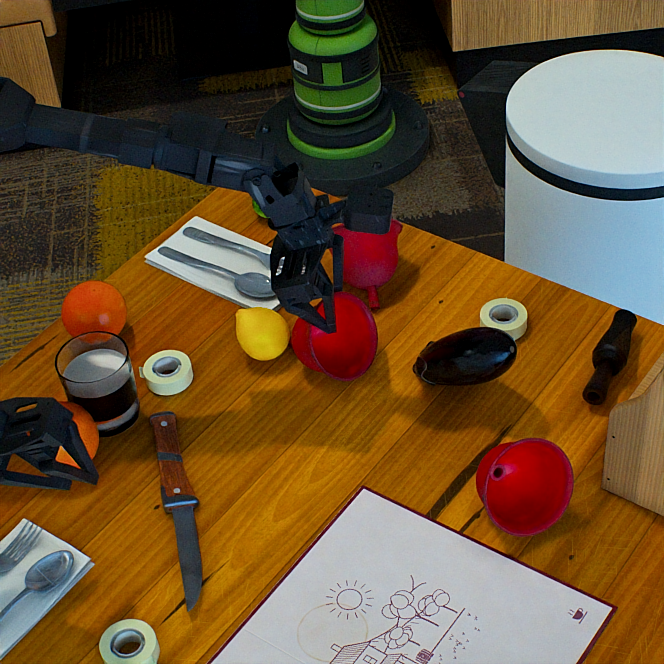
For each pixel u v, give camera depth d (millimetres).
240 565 1247
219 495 1316
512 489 1287
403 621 1183
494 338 1313
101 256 2802
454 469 1319
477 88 1982
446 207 2841
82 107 3270
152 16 3608
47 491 1335
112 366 1376
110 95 3303
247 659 1163
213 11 3584
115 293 1471
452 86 3210
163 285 1572
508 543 1243
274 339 1425
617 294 1919
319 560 1243
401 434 1361
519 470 1288
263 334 1420
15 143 1223
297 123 2936
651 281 1905
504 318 1483
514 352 1314
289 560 1248
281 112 3091
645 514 1256
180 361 1442
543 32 3104
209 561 1253
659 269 1892
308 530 1274
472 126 2029
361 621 1186
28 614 1213
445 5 3102
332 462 1339
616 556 1221
